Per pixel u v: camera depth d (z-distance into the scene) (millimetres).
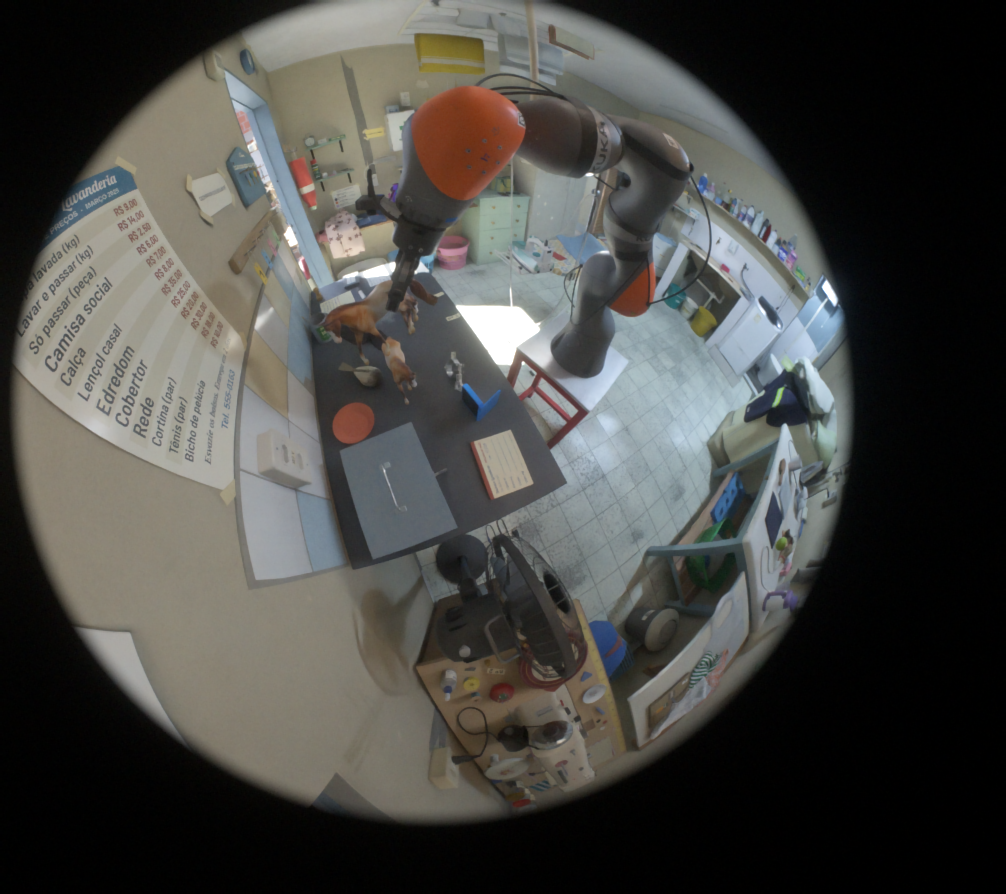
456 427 617
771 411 548
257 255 497
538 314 2018
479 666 396
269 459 315
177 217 171
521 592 324
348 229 1618
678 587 685
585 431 1454
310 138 1022
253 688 84
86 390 60
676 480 1165
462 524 501
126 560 59
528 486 526
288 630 195
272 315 529
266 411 394
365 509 455
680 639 427
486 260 2453
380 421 645
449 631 273
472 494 532
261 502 287
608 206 333
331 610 309
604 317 638
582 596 960
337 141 1163
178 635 63
